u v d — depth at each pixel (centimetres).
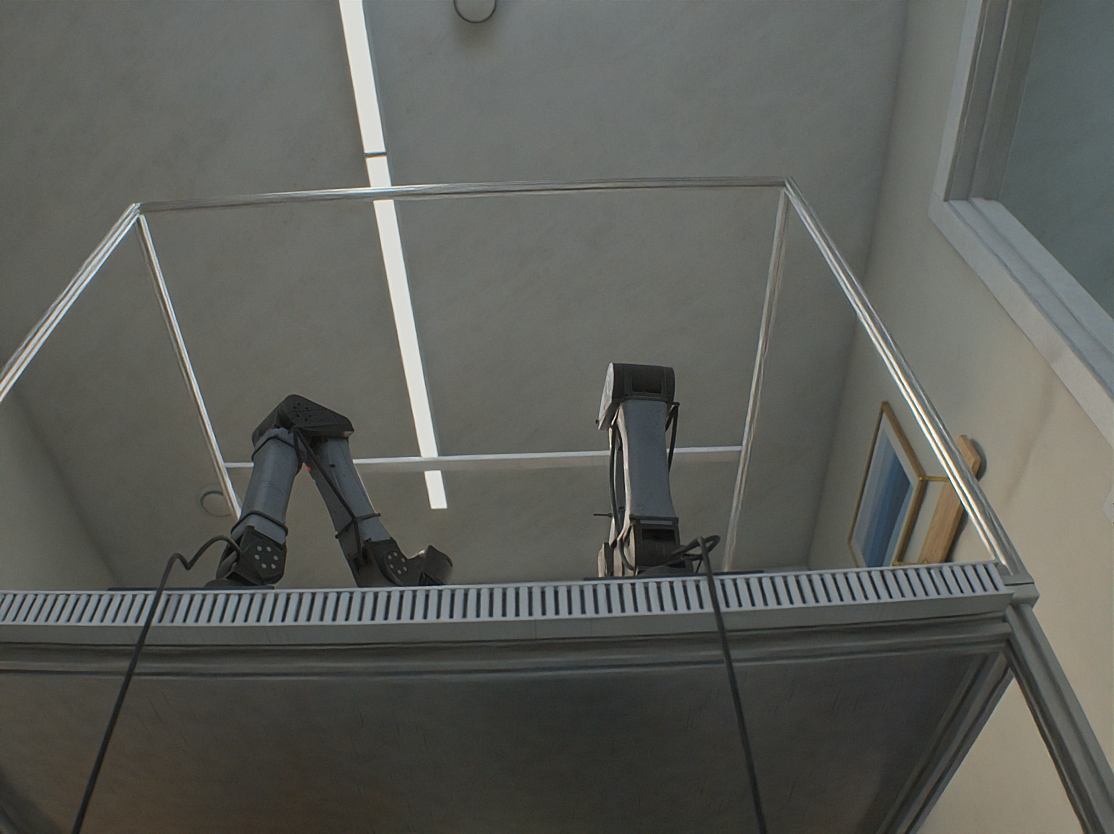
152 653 81.9
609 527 317.8
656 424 110.9
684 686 89.8
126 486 298.3
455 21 203.6
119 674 81.4
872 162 229.5
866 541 260.5
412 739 95.1
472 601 80.8
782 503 312.7
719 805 108.0
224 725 92.9
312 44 205.5
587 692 89.9
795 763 101.7
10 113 210.9
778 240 170.3
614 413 118.0
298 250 242.1
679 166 229.6
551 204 235.9
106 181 225.4
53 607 80.7
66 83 207.2
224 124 217.4
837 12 203.6
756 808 60.5
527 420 284.4
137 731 93.9
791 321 262.4
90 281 245.1
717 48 209.4
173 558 81.7
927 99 198.0
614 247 244.9
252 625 78.7
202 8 198.0
